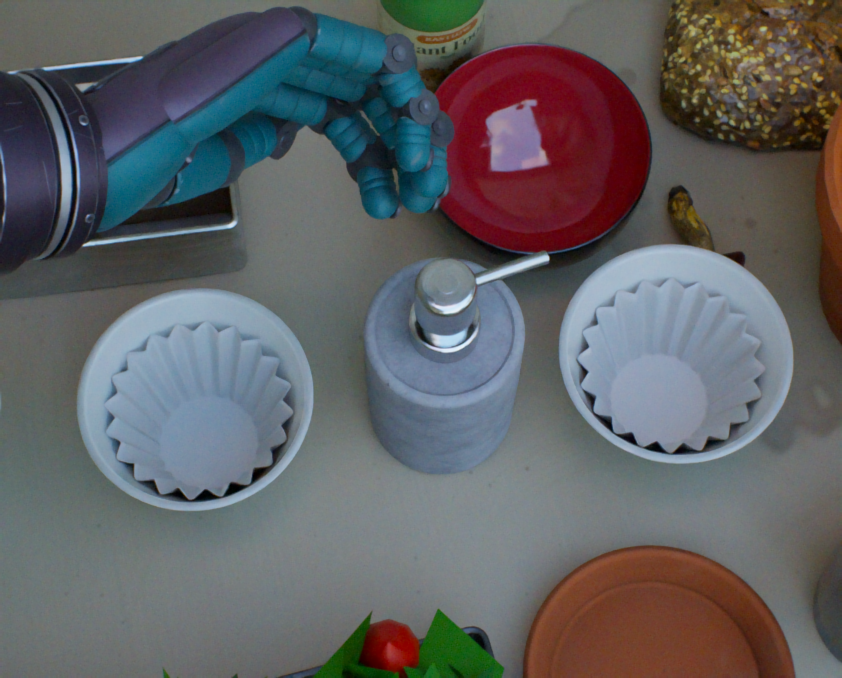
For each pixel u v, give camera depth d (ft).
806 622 3.025
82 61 3.379
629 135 3.156
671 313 3.071
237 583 3.043
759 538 3.073
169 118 2.004
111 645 3.007
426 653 2.713
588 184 3.214
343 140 2.359
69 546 3.064
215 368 3.066
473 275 2.686
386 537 3.071
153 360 3.001
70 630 3.016
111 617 3.023
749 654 2.980
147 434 3.063
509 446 3.127
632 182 3.131
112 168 1.975
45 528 3.075
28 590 3.038
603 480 3.107
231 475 3.072
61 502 3.090
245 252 3.200
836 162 2.828
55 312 3.208
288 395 2.974
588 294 2.962
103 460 2.854
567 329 2.928
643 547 2.982
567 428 3.138
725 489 3.102
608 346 3.076
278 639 3.011
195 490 3.008
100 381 2.935
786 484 3.106
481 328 2.837
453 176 3.195
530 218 3.216
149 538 3.069
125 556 3.058
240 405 3.114
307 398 2.888
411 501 3.093
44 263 3.098
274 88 2.100
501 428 3.027
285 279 3.232
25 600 3.033
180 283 3.228
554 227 3.196
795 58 3.234
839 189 2.813
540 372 3.173
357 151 2.360
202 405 3.115
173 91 2.010
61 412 3.145
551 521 3.082
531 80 3.209
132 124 1.982
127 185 1.991
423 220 3.272
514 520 3.082
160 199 2.166
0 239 1.907
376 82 2.250
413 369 2.814
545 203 3.229
